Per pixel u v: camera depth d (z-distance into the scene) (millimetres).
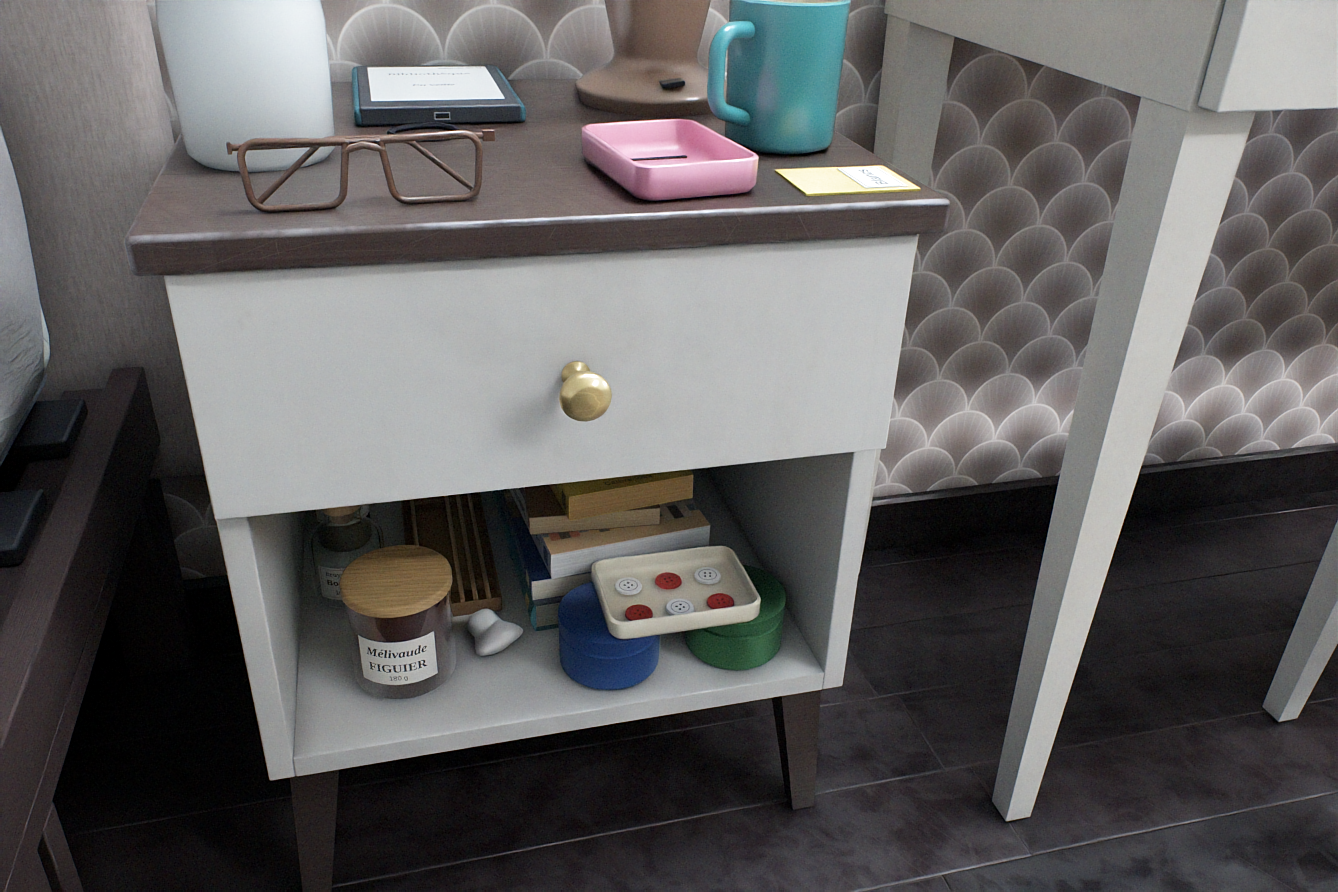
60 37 785
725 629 833
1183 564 1305
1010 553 1313
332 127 674
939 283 1162
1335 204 1251
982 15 831
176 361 919
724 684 841
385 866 884
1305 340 1341
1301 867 916
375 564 813
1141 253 689
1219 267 1251
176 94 635
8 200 752
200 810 929
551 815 935
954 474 1298
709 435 698
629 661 818
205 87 619
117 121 820
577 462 682
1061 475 801
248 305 580
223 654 1105
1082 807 964
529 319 626
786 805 954
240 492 631
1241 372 1339
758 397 693
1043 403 1281
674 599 840
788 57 689
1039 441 1308
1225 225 1224
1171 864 913
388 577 799
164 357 915
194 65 614
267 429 617
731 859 901
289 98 633
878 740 1028
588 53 952
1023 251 1170
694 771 985
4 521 708
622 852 904
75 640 661
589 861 895
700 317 655
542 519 882
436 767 980
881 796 967
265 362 598
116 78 806
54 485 777
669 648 877
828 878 888
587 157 681
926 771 995
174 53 617
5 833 528
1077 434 776
